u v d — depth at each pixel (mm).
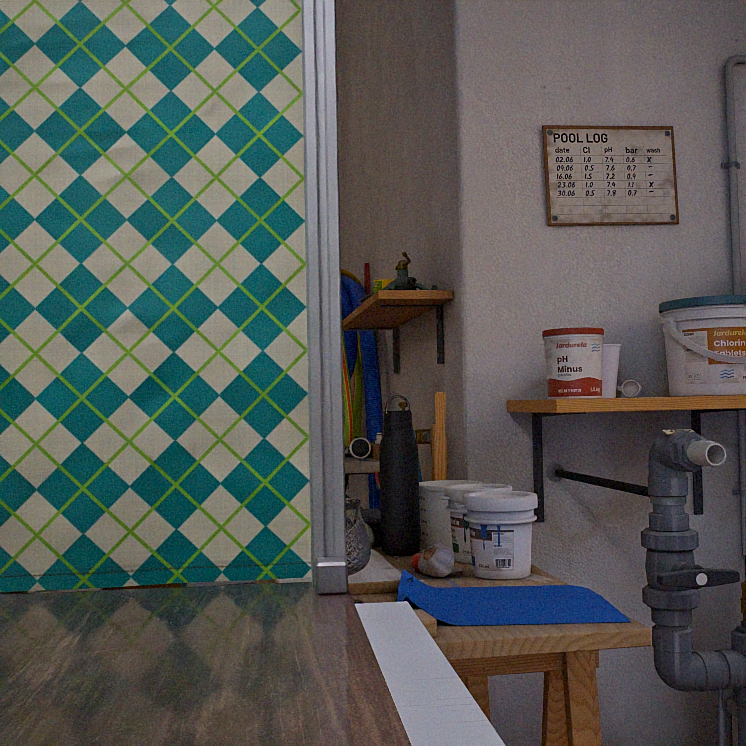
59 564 514
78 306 521
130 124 530
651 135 1958
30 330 518
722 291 1981
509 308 1904
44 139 523
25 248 519
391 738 275
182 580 527
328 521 511
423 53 2242
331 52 516
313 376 508
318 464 507
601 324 1932
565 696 1115
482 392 1887
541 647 989
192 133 536
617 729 1906
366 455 2522
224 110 538
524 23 1932
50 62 525
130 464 523
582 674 1111
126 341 525
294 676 340
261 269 538
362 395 3465
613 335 1935
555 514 1902
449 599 1177
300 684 330
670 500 1371
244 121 539
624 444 1931
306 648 379
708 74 1998
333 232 512
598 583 1912
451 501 1459
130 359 525
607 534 1919
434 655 375
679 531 1368
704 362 1693
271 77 543
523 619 1062
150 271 530
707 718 1938
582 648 996
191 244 534
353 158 3601
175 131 535
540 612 1095
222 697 317
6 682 338
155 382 528
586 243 1934
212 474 531
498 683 1868
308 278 510
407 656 374
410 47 2408
